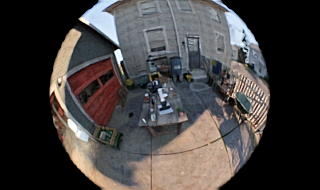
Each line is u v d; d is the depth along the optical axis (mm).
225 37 2007
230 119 1187
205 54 3082
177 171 703
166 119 962
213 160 626
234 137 741
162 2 1221
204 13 1333
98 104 1766
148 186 422
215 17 1279
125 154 1098
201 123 1484
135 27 2224
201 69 3622
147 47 2953
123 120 2037
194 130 1394
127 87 3708
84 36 614
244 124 763
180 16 1844
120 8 1122
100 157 837
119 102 2701
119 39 2499
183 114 970
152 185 452
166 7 1490
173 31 2460
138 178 591
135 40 2685
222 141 871
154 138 1444
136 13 1653
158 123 930
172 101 1249
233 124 1022
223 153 624
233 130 900
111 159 901
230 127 1017
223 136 953
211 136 1109
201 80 3138
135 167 833
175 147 1175
